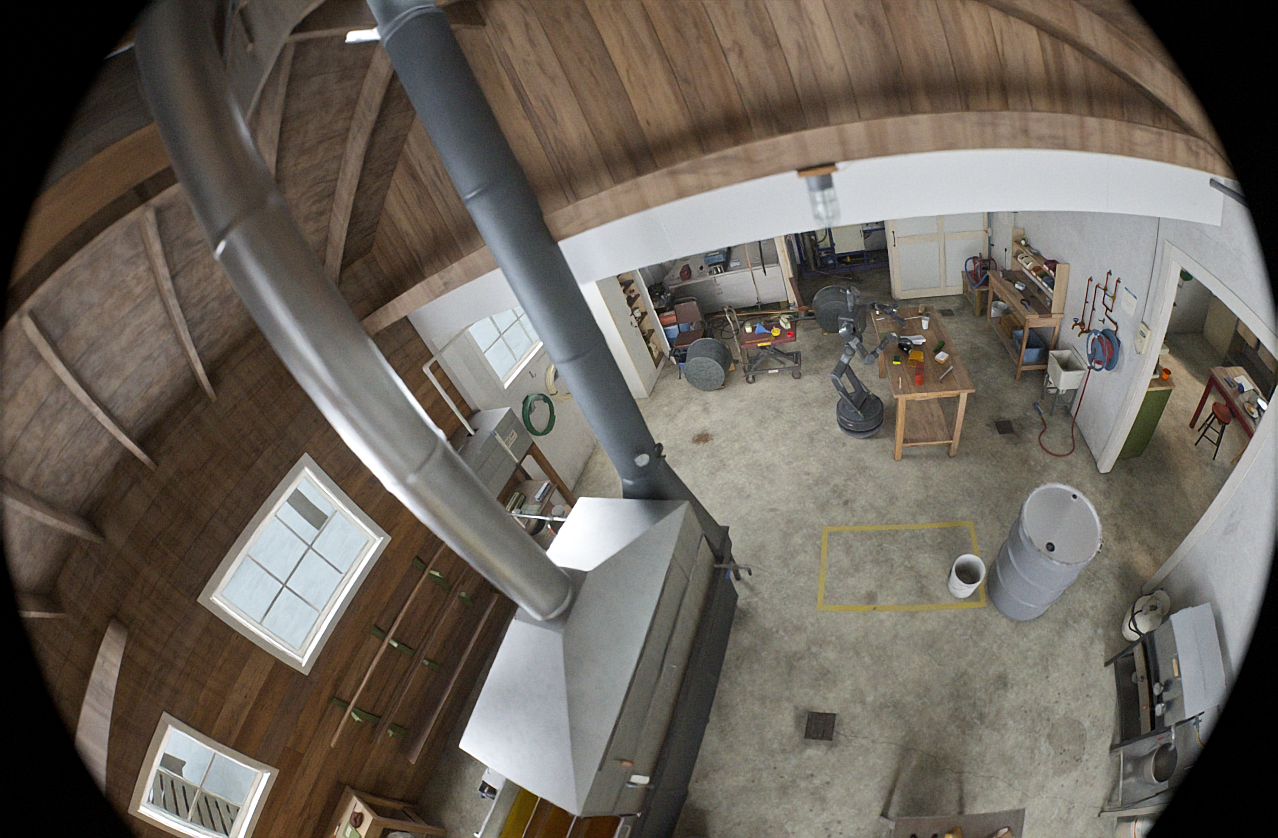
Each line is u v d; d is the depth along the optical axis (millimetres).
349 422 949
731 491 4017
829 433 4040
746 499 3865
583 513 2366
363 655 2386
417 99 1145
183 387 1378
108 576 812
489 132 1308
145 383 1024
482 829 1441
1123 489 1852
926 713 1805
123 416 919
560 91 1571
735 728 2314
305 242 785
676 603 2028
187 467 1443
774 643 2701
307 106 1032
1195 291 1592
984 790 1204
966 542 2519
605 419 2154
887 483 3290
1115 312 1692
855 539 3049
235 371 1772
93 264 432
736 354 5878
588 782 1233
